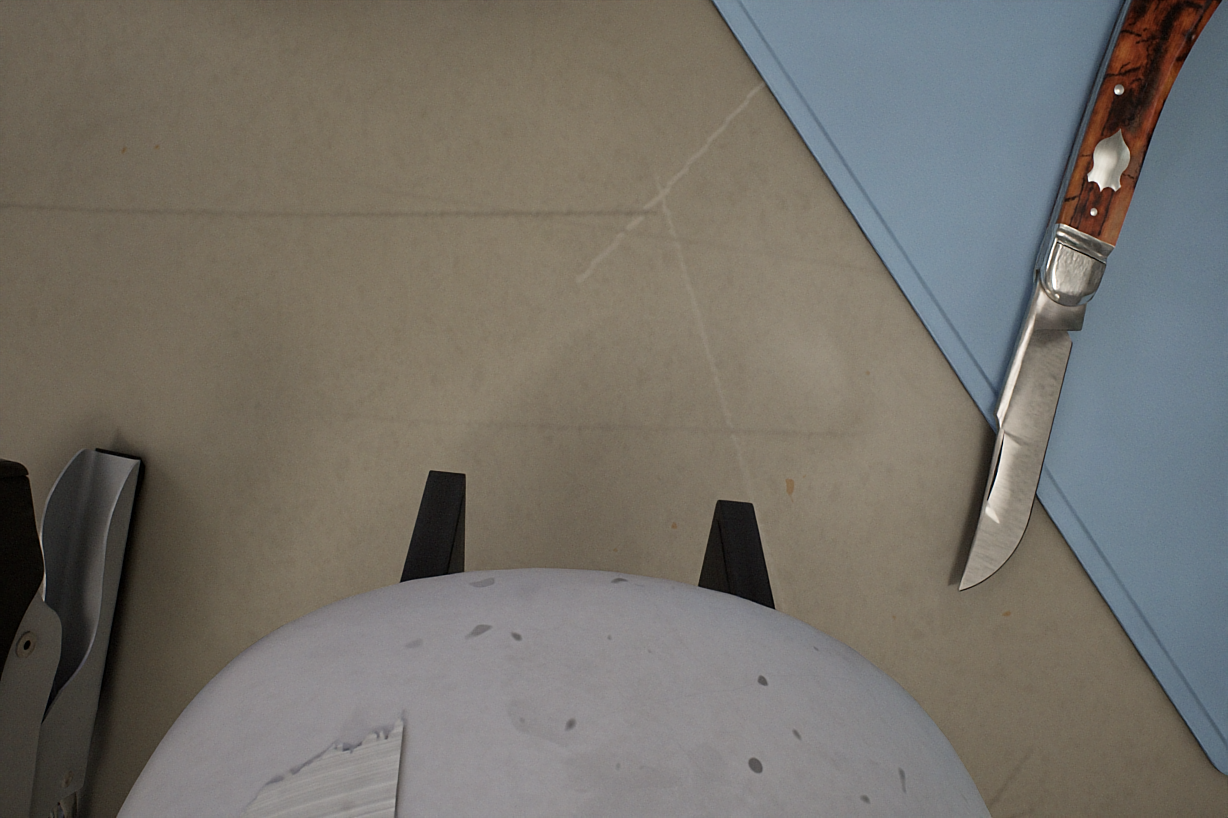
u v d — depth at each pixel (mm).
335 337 256
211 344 259
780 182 246
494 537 254
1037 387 234
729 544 87
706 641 56
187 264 259
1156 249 237
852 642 247
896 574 246
